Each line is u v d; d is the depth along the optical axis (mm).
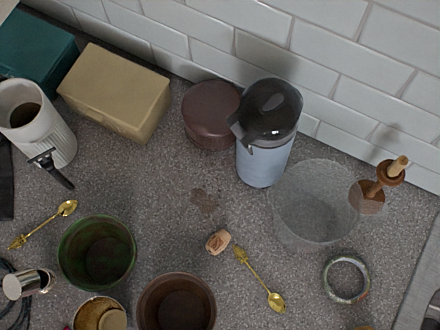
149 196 873
